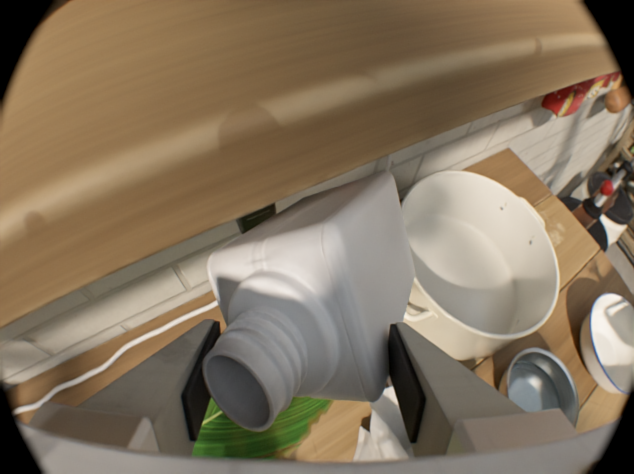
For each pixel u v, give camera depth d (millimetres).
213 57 58
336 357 94
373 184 130
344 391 100
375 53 62
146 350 432
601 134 1229
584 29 89
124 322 431
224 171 53
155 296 428
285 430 378
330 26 67
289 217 125
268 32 64
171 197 51
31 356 368
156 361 80
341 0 75
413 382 82
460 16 76
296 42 62
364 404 413
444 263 527
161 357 82
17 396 374
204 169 51
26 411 367
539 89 92
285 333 87
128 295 396
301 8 71
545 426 56
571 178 1524
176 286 437
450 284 507
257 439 373
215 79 54
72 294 339
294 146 58
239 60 58
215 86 53
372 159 74
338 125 60
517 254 502
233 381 94
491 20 77
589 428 395
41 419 51
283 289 90
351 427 398
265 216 329
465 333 373
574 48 85
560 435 53
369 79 57
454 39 68
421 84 63
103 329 416
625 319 448
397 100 63
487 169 661
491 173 655
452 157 598
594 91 568
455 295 497
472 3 83
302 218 111
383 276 116
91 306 371
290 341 87
